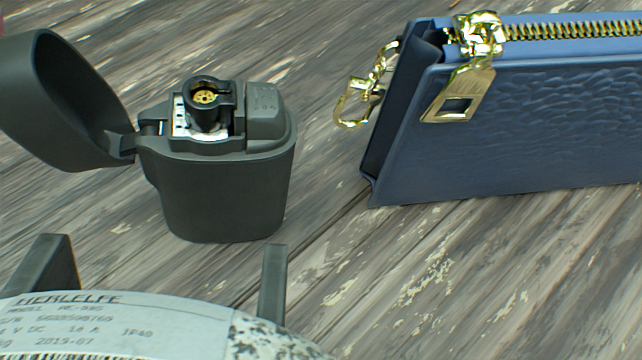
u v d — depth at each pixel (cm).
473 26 11.8
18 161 16.8
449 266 17.2
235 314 7.0
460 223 18.0
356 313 16.0
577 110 14.2
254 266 16.3
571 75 12.9
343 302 16.1
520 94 13.1
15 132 10.7
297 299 16.0
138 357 5.9
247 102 11.9
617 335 16.9
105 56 19.2
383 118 15.4
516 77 12.6
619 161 17.4
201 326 6.5
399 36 13.4
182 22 20.4
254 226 15.6
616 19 13.2
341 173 18.3
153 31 20.0
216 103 11.5
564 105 13.9
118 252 15.9
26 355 5.8
